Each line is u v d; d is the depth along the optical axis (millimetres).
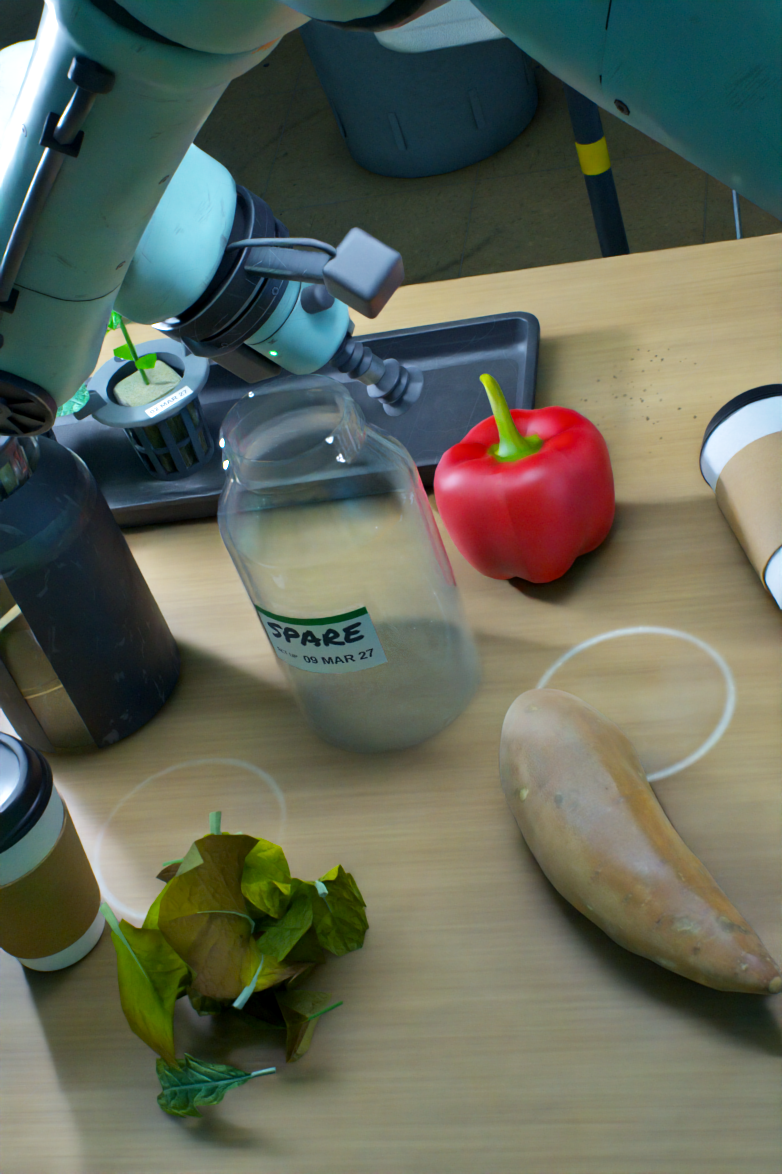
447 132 2705
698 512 1002
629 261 1159
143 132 611
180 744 985
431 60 2626
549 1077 803
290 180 2846
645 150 2665
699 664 932
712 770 888
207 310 844
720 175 422
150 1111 842
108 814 966
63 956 896
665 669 936
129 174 636
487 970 846
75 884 877
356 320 1189
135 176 638
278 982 827
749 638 935
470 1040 824
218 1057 851
